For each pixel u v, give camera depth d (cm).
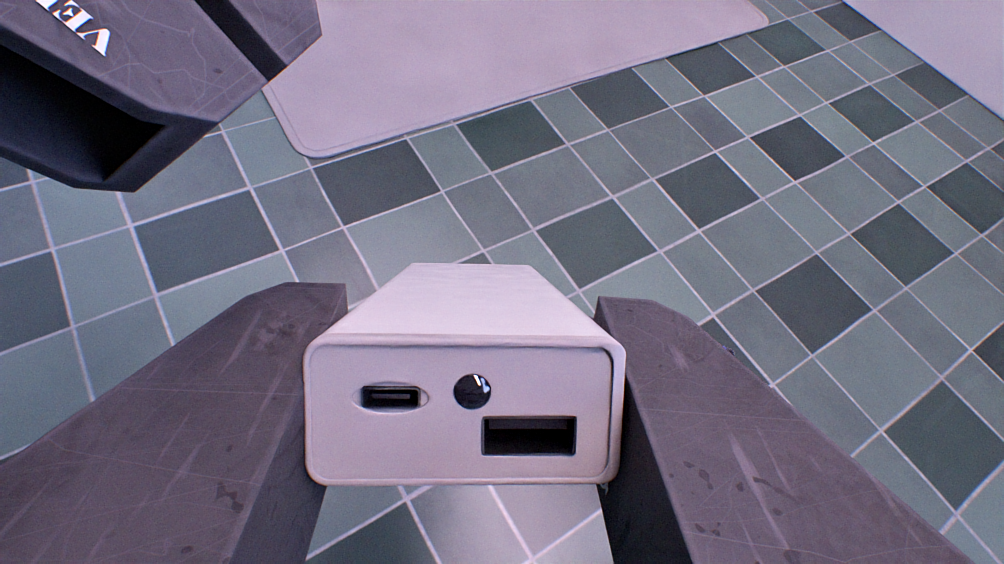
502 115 41.3
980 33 50.5
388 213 34.8
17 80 6.4
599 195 38.5
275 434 6.2
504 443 7.7
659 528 6.2
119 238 31.0
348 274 32.0
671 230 37.8
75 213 31.4
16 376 26.3
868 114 48.7
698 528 5.6
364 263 32.6
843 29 56.1
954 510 30.0
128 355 27.6
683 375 7.8
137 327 28.4
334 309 8.5
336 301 8.7
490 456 7.3
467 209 36.0
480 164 38.3
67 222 31.0
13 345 27.0
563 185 38.4
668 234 37.5
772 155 43.7
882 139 47.1
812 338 34.7
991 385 34.9
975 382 34.9
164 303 29.3
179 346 7.4
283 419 6.4
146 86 5.5
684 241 37.4
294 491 6.8
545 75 44.2
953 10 51.5
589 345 7.2
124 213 31.9
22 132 6.4
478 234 35.0
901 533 5.8
